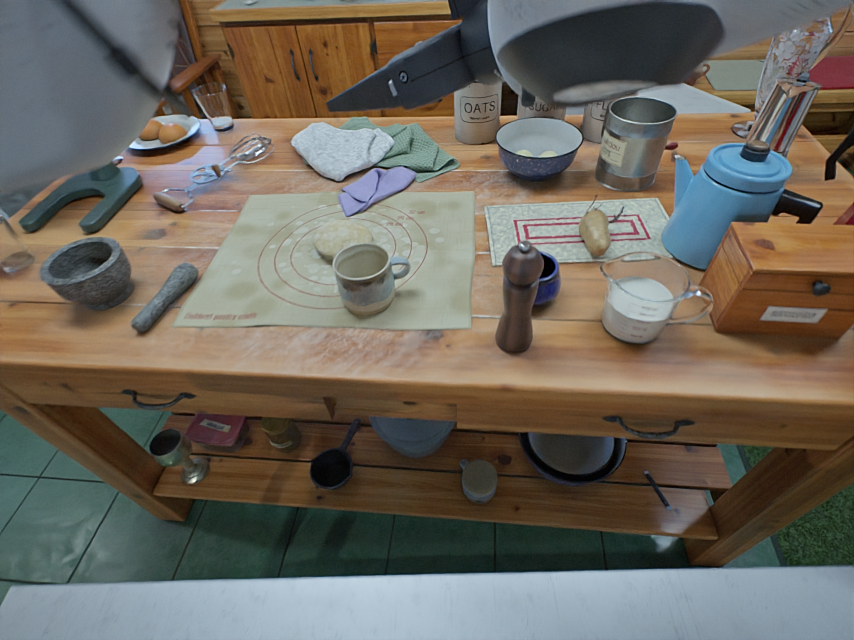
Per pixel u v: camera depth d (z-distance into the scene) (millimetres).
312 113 2407
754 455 1491
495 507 1217
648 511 1189
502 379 657
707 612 587
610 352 678
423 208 950
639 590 608
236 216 970
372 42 2147
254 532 1420
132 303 806
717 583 608
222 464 1343
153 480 1303
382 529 1405
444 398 684
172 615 618
